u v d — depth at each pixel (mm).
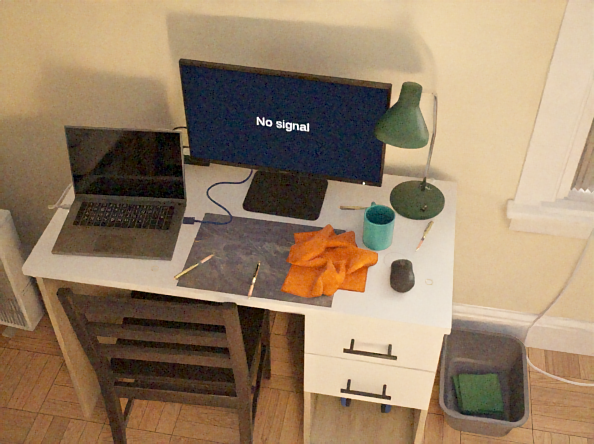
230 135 2006
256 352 2158
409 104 1739
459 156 2189
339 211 2098
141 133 2002
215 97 1932
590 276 2417
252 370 2097
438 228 2049
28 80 2284
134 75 2201
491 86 2015
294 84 1853
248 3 1977
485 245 2408
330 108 1878
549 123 2037
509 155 2156
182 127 2194
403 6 1905
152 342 2126
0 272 2507
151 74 2188
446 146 2174
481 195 2273
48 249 1987
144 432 2423
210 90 1920
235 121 1970
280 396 2522
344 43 2006
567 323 2567
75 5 2076
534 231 2311
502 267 2460
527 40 1908
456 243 2424
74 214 2067
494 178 2221
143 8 2044
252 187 2151
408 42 1971
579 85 1945
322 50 2033
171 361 1909
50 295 2062
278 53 2063
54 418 2460
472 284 2538
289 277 1908
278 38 2032
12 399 2512
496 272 2480
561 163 2119
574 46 1875
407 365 1943
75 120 2359
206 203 2121
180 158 2032
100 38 2135
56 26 2134
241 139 2007
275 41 2040
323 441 2325
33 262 1953
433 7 1893
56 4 2084
